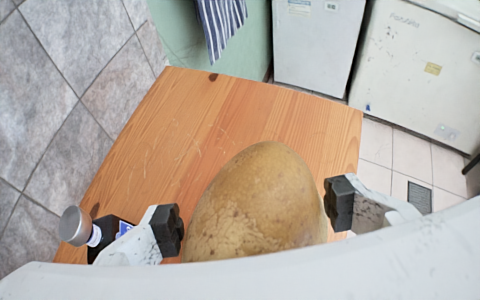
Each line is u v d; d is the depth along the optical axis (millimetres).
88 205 435
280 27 1303
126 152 484
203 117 495
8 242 280
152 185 434
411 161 1251
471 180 1096
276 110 474
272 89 504
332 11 1061
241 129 464
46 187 351
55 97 332
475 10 631
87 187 453
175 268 57
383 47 1013
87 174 446
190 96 533
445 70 883
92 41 373
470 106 913
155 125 507
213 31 653
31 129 300
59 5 282
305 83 1561
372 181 1243
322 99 472
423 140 1302
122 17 421
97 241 248
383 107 1298
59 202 386
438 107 1059
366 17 1139
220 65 948
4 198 268
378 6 872
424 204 1108
